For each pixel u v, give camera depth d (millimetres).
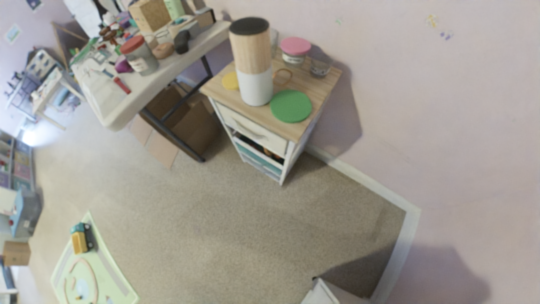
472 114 265
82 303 553
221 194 973
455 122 323
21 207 572
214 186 994
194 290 733
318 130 818
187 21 421
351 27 336
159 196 965
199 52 459
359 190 964
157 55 403
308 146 1000
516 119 154
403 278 591
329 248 830
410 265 607
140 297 678
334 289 594
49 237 739
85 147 1141
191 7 542
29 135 1309
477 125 269
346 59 423
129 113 364
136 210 921
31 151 1160
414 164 568
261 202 950
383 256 785
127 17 609
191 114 800
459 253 379
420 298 416
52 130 1284
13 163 737
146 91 378
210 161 1065
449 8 152
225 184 999
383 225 864
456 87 260
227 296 727
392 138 550
